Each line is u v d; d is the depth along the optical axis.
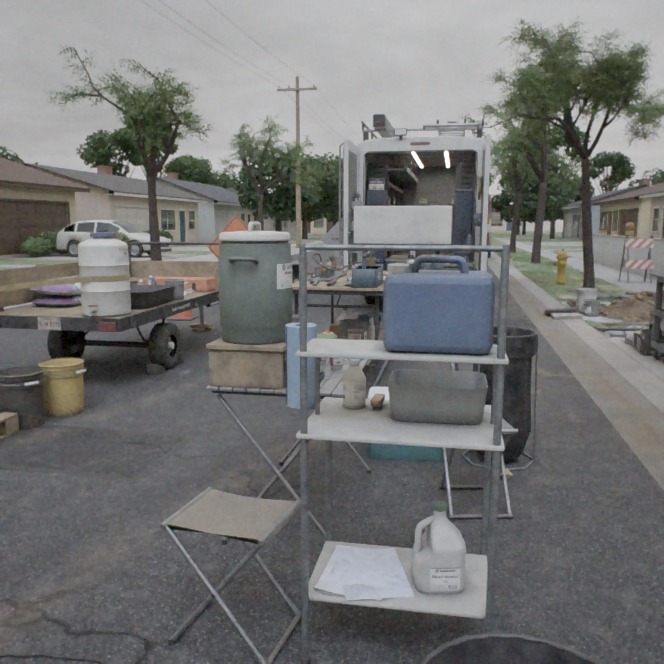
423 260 1.798
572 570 2.534
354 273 4.858
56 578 2.475
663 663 1.997
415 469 3.575
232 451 3.857
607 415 4.587
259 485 3.355
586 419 4.492
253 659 2.015
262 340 2.535
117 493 3.255
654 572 2.519
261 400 4.971
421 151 9.338
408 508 3.085
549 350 6.943
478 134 9.476
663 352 6.061
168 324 5.956
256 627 2.175
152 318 5.539
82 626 2.180
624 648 2.068
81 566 2.561
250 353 2.519
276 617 2.230
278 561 2.600
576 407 4.785
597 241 22.256
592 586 2.422
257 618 2.224
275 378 2.517
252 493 3.256
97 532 2.844
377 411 2.083
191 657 2.024
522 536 2.809
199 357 6.570
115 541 2.763
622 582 2.449
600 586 2.422
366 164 10.002
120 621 2.207
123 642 2.096
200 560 2.607
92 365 6.197
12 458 3.740
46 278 5.961
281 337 2.580
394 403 1.969
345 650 2.058
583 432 4.211
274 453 3.823
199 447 3.925
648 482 3.397
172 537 1.992
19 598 2.342
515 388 3.501
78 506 3.105
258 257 2.476
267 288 2.503
